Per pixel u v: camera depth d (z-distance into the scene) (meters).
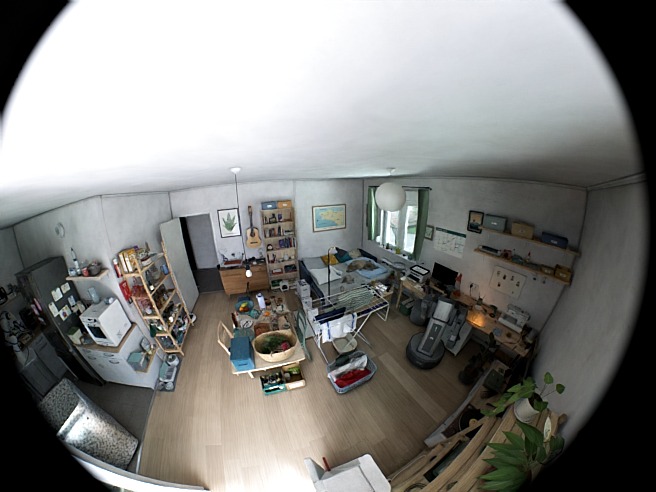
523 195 1.136
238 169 1.383
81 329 0.662
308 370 1.845
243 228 3.630
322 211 4.251
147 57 0.095
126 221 1.470
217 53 0.150
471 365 1.243
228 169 1.403
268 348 1.371
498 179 1.430
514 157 0.524
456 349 1.597
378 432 0.914
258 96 0.313
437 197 2.481
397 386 1.442
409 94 0.293
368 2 0.085
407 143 0.729
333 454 0.735
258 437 0.878
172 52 0.112
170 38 0.087
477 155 0.703
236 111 0.368
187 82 0.193
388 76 0.239
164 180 1.298
